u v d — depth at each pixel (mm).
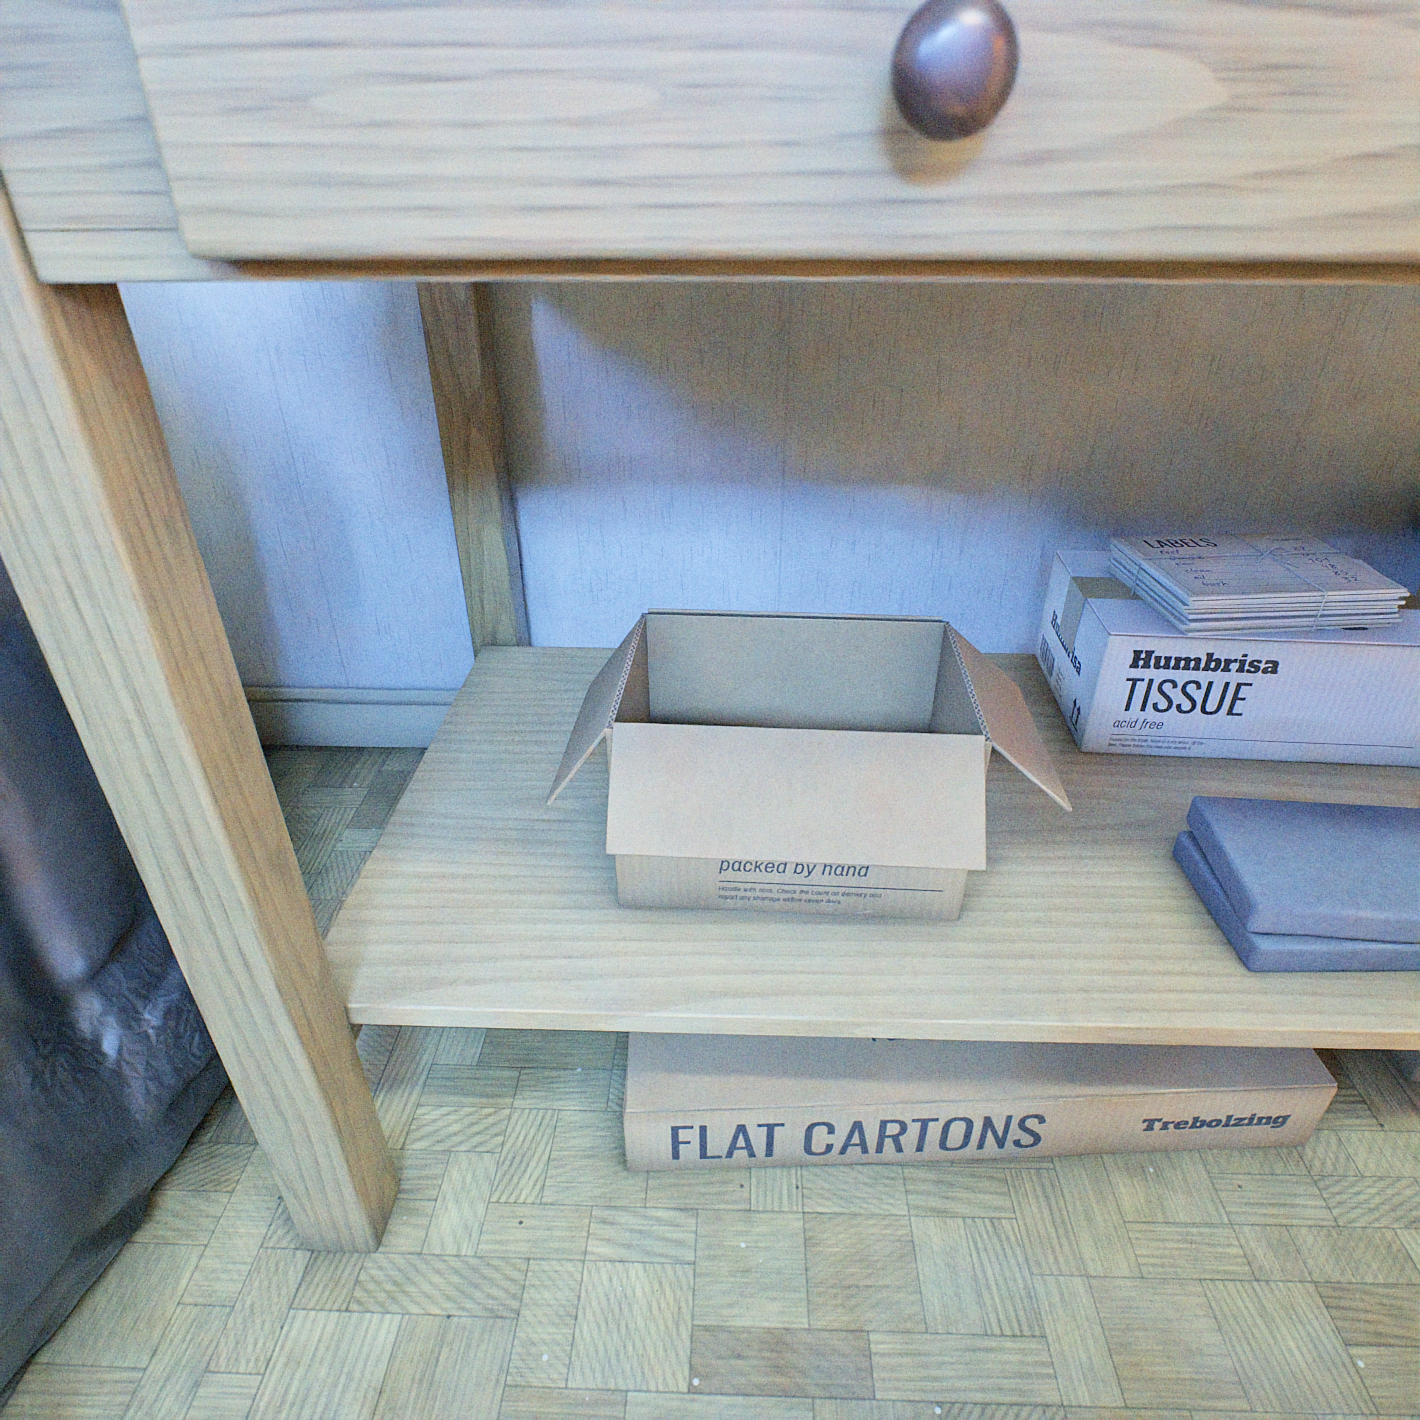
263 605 1065
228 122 267
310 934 516
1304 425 918
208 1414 539
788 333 890
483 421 865
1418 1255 616
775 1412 541
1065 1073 655
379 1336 576
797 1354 568
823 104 260
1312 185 266
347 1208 591
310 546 1024
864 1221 639
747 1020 562
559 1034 777
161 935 626
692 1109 633
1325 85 253
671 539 1005
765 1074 656
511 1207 648
